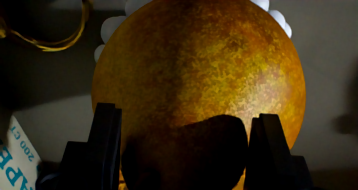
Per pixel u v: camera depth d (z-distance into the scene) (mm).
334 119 427
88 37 435
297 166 197
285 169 178
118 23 358
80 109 452
